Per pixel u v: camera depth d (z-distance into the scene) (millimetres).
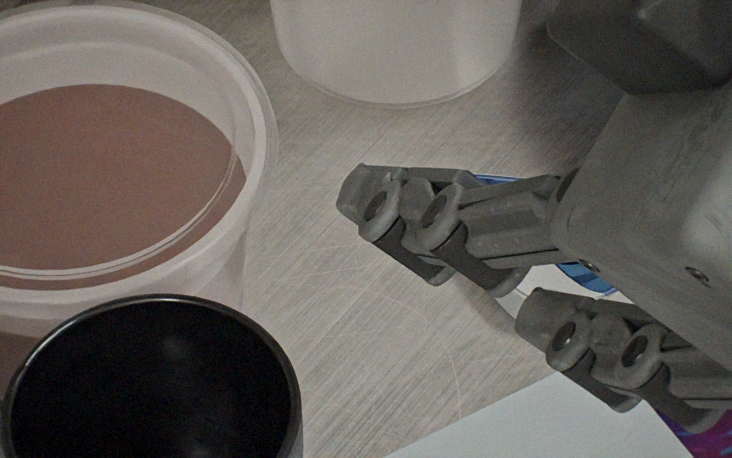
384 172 489
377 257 713
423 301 700
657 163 360
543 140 745
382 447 663
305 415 672
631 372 456
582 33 369
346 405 674
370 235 475
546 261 420
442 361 684
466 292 702
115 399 626
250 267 712
